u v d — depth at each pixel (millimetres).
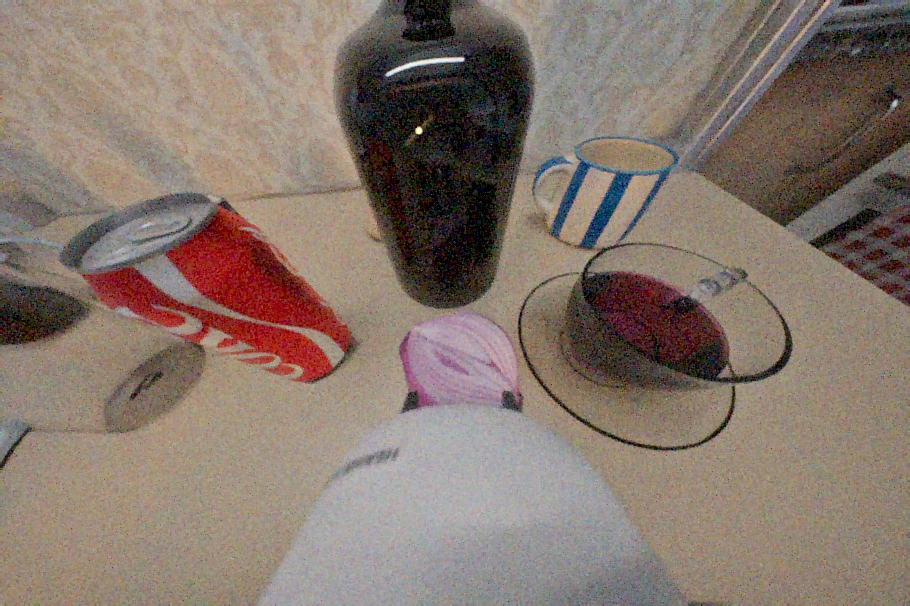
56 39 212
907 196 408
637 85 259
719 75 247
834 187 553
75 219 339
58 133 270
